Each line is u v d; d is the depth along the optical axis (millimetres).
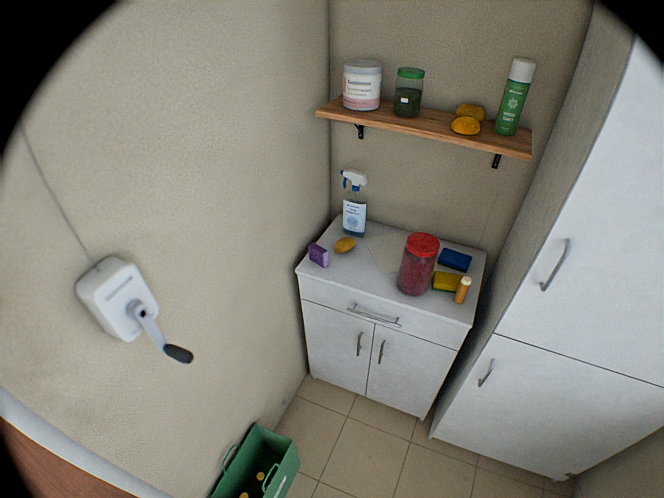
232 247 852
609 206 572
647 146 479
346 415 1673
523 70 744
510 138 860
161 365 728
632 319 711
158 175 571
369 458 1535
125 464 690
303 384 1778
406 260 1000
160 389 746
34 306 424
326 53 961
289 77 836
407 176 1179
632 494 1040
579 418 1033
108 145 462
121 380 626
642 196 535
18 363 415
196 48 543
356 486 1449
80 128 411
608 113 475
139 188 542
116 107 451
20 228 375
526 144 840
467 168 1079
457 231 1258
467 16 784
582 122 608
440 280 1098
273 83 784
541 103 863
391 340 1248
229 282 887
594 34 621
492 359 988
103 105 430
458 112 892
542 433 1174
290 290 1272
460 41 833
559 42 744
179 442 874
